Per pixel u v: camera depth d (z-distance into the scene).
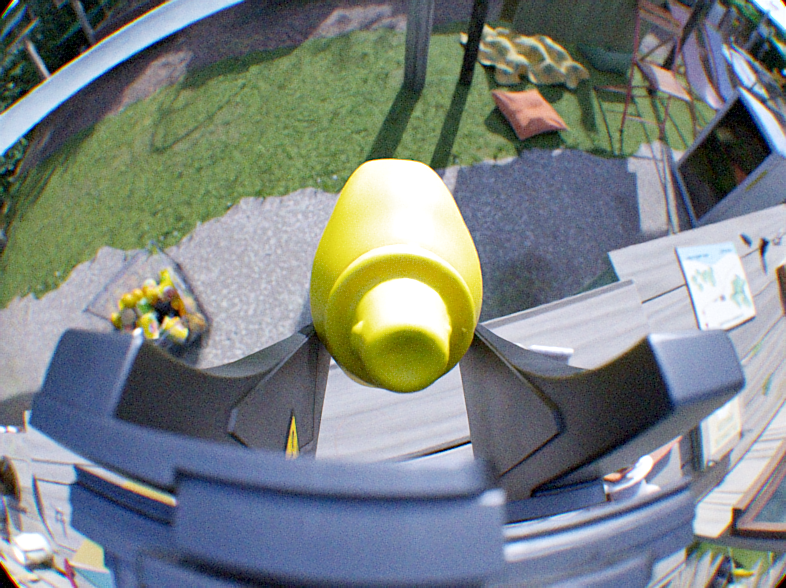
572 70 1.848
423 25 1.355
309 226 1.459
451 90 1.779
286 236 1.442
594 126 1.759
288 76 1.808
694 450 0.447
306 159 1.580
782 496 0.196
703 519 0.356
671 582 0.878
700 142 1.372
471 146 1.633
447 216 0.113
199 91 1.791
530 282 1.404
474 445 0.118
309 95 1.741
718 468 0.437
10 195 1.580
